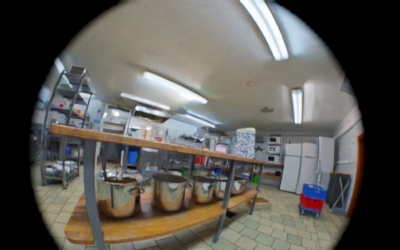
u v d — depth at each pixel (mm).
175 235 864
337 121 1255
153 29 691
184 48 1034
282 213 1337
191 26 682
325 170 1681
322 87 814
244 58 1042
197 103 2813
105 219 382
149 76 1555
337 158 1526
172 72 1585
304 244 531
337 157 1531
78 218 279
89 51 705
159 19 564
